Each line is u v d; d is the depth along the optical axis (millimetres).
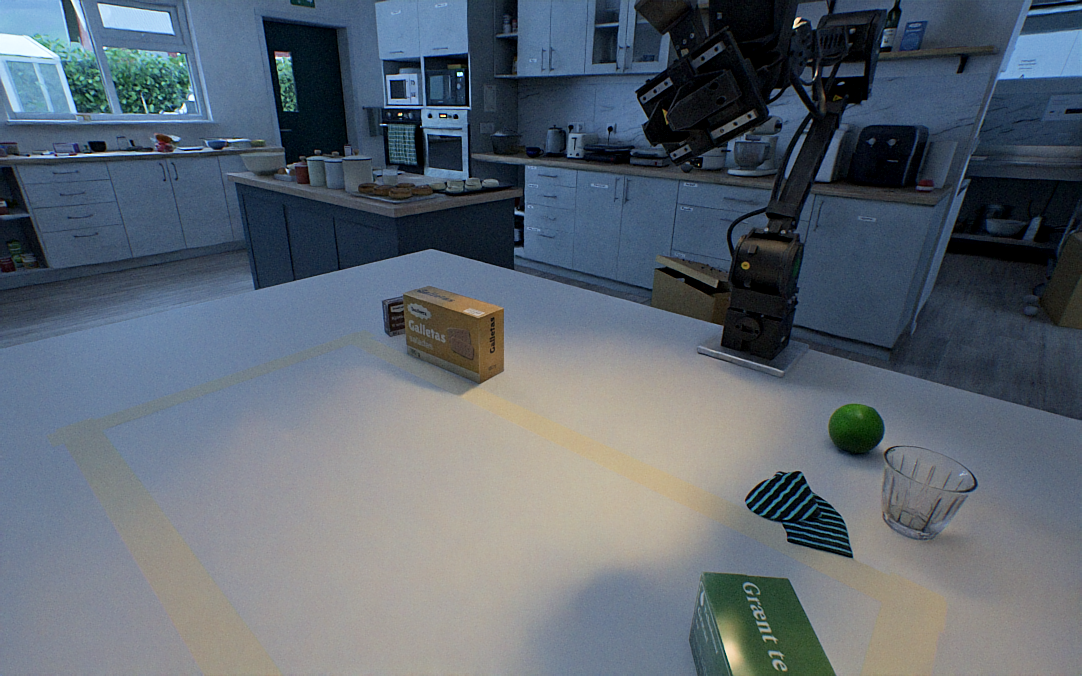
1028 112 5075
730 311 875
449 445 655
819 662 331
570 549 504
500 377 818
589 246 4033
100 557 492
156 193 4416
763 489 572
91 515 541
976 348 3162
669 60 3514
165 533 518
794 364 862
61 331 3259
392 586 463
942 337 3307
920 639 425
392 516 542
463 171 4634
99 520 535
